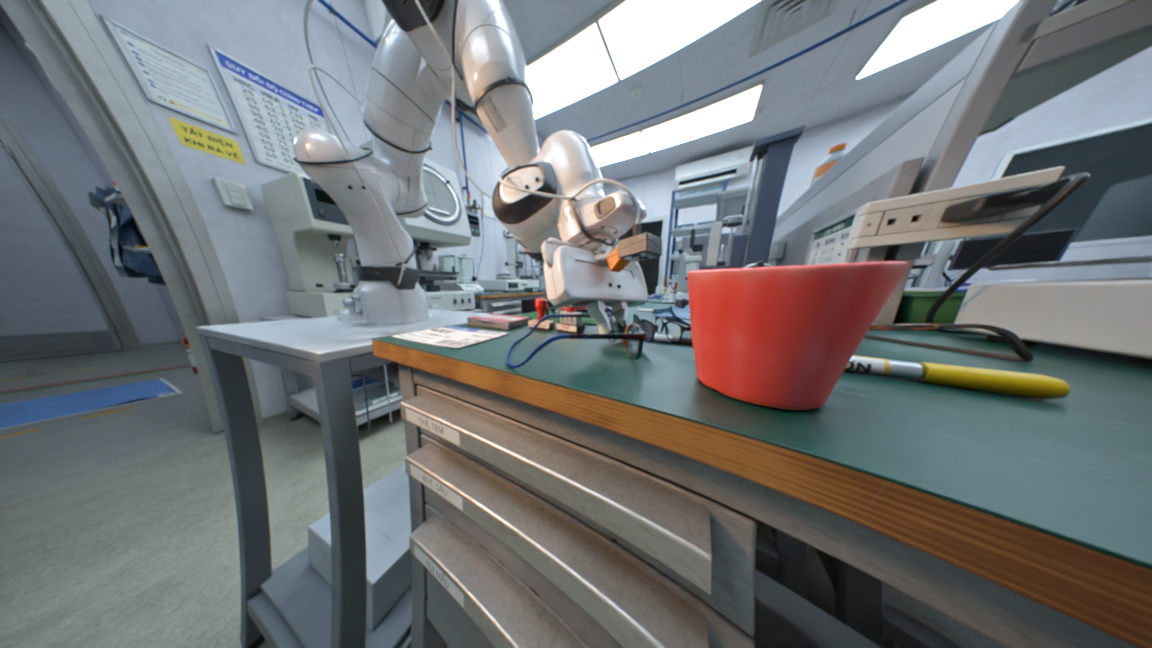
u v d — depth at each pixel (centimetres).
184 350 329.2
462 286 213.7
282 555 89.2
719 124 327.0
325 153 48.8
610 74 248.9
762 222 89.8
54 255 311.2
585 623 26.6
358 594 46.9
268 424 161.4
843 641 55.7
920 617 79.3
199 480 124.1
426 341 35.9
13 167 301.9
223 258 144.2
